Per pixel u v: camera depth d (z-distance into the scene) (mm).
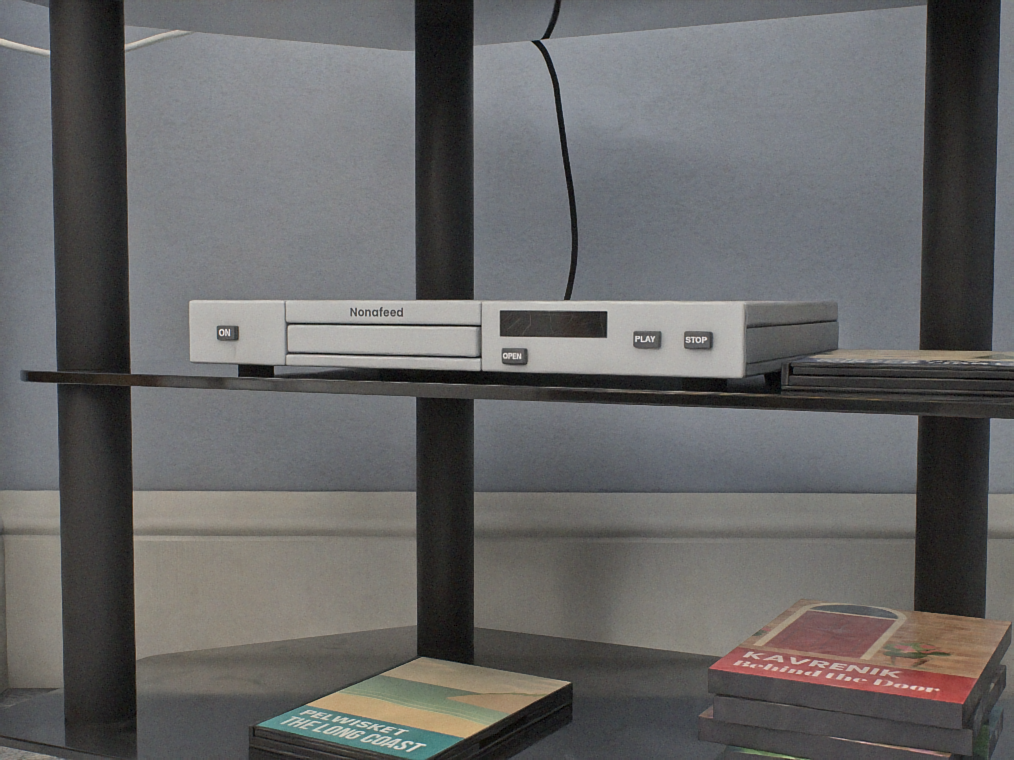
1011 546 1241
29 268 1260
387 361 763
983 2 867
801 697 697
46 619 1260
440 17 999
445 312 745
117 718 888
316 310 783
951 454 888
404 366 759
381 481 1268
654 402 674
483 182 1248
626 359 698
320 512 1259
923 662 732
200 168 1252
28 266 1260
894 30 1233
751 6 960
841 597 1246
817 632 798
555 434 1263
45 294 1262
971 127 872
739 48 1236
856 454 1259
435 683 925
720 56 1237
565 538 1250
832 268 1248
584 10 974
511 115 1244
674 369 687
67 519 877
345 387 752
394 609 1254
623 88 1240
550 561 1249
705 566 1247
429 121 1041
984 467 893
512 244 1252
